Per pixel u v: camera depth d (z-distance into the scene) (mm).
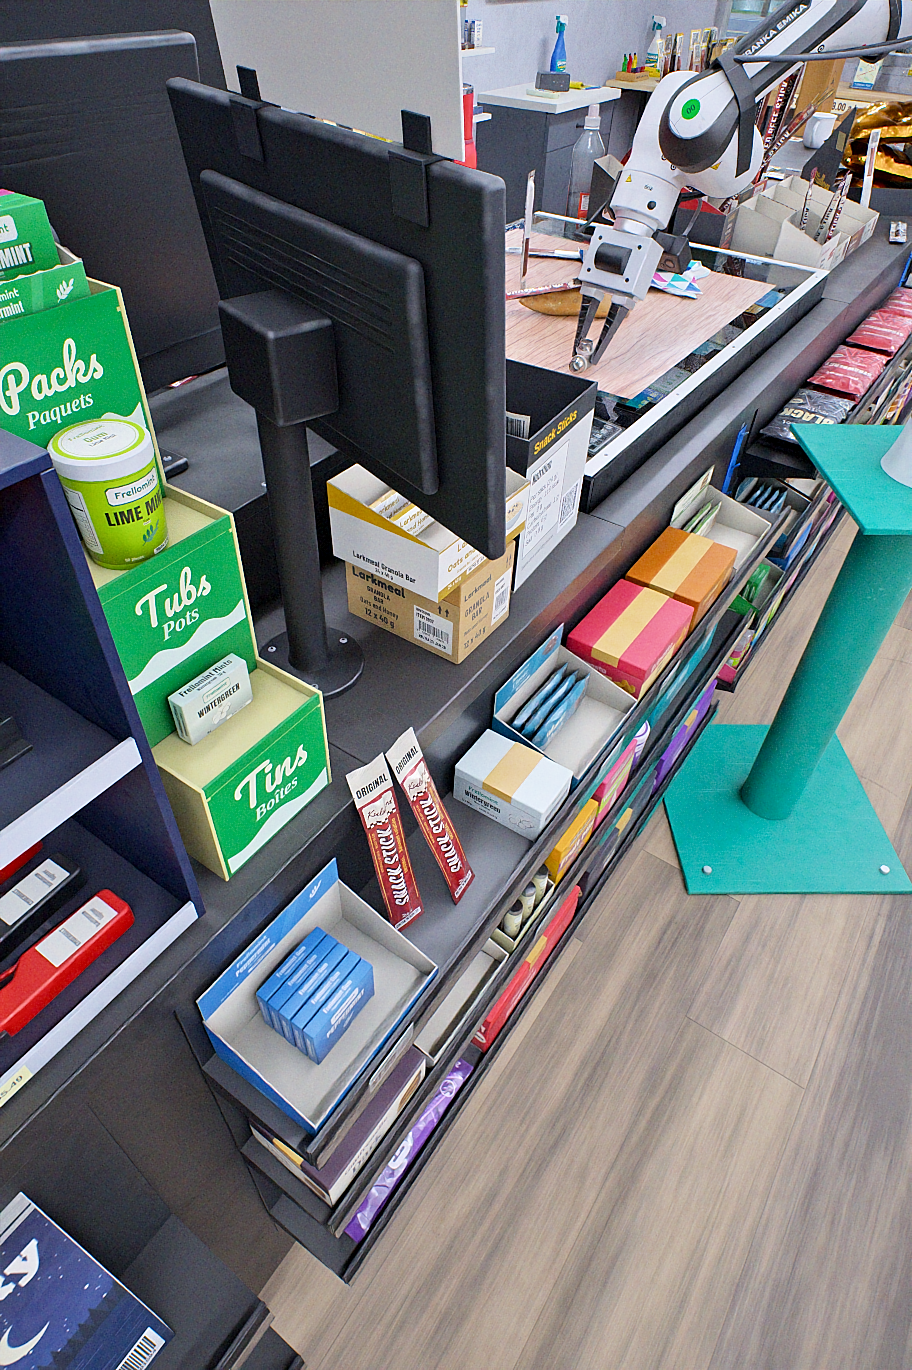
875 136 2056
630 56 4568
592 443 1170
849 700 1599
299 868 661
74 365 492
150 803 514
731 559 1148
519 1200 1300
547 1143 1362
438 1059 896
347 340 562
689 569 1125
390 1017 724
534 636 901
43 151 665
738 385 1342
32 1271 548
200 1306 714
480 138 3904
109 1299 618
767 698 2169
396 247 488
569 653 1010
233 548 577
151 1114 657
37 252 464
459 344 486
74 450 478
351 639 829
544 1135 1371
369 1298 1202
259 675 654
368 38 429
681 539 1180
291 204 560
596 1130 1379
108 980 543
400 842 746
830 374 1651
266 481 657
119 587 506
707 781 1934
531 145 3785
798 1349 1174
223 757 589
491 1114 1392
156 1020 574
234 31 525
